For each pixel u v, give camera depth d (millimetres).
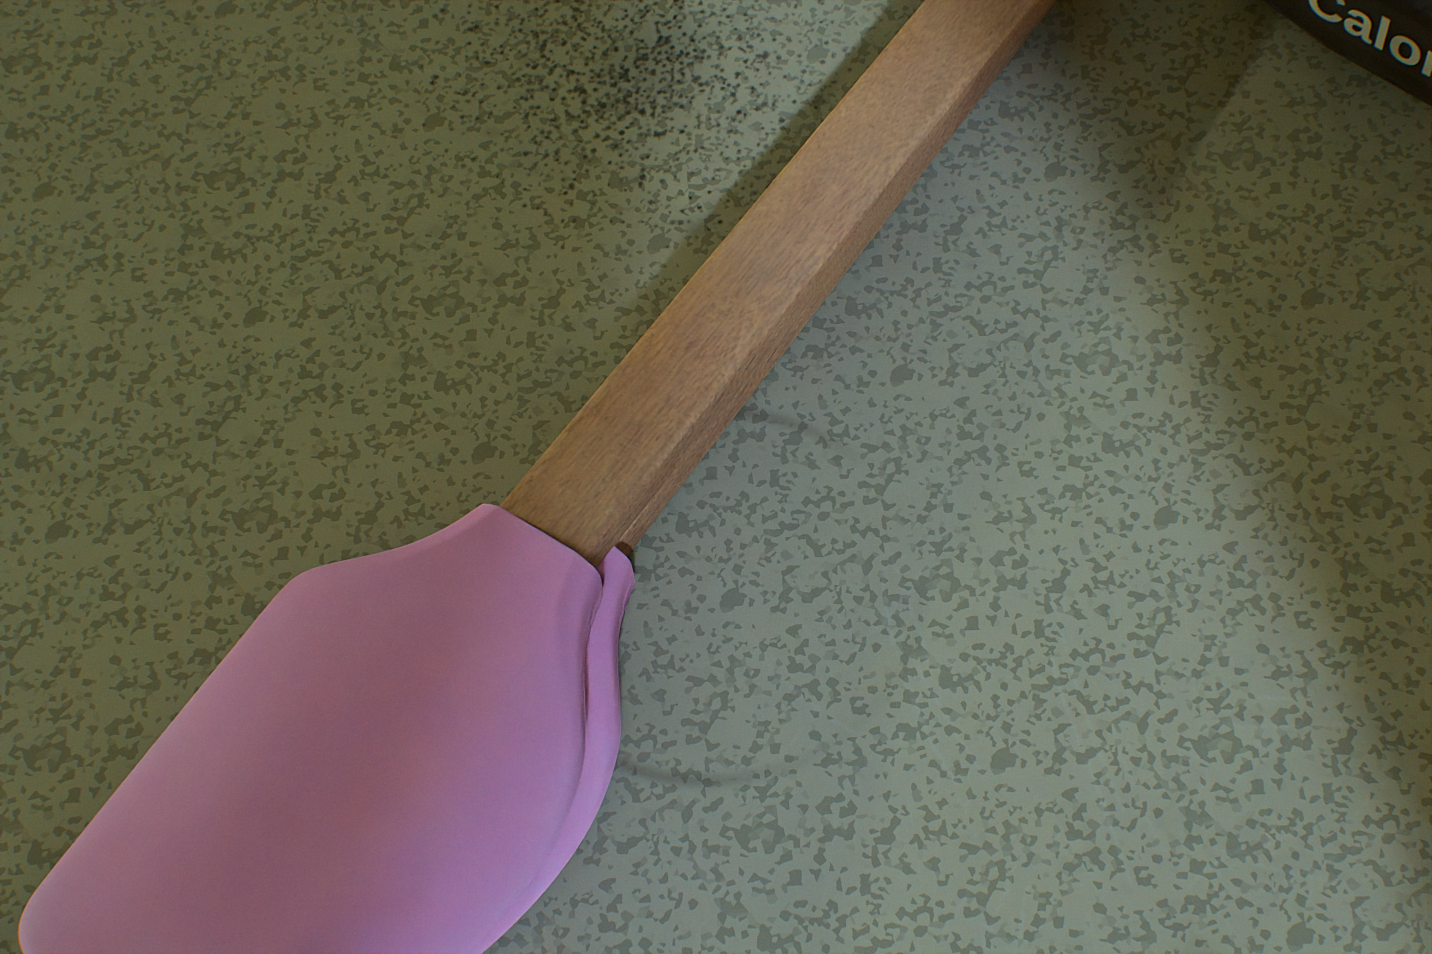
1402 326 432
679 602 410
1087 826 385
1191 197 449
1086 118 459
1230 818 385
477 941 357
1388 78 450
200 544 421
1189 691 397
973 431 425
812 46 472
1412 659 398
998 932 377
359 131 467
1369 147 453
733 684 402
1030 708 397
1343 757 389
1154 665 400
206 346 442
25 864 391
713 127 463
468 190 458
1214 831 384
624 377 406
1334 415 423
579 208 454
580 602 382
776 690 401
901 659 402
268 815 363
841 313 439
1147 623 404
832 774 392
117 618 414
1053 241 445
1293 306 435
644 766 395
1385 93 459
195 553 420
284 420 433
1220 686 397
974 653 402
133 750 401
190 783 367
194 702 378
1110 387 428
